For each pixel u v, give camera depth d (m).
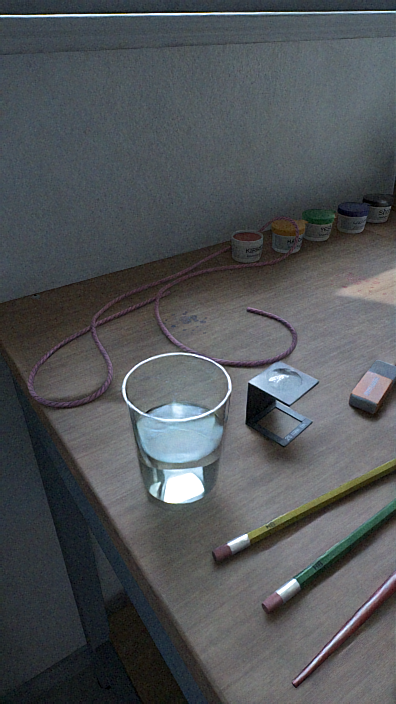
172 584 0.280
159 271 0.622
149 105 0.551
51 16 0.451
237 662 0.246
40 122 0.497
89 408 0.406
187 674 0.317
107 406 0.408
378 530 0.308
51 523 0.779
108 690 0.993
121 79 0.521
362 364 0.453
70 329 0.509
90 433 0.382
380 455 0.360
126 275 0.613
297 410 0.401
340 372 0.443
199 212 0.658
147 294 0.571
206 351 0.473
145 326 0.512
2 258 0.540
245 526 0.311
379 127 0.774
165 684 0.825
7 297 0.564
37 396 0.413
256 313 0.532
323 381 0.433
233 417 0.395
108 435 0.380
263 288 0.581
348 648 0.251
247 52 0.588
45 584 0.842
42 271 0.573
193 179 0.628
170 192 0.619
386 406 0.404
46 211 0.542
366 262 0.638
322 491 0.333
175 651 0.325
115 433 0.381
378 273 0.611
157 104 0.556
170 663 0.350
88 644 0.913
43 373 0.447
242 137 0.640
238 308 0.542
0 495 0.695
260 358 0.463
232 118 0.618
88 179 0.552
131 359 0.463
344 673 0.241
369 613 0.261
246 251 0.629
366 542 0.301
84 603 0.807
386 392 0.407
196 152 0.613
